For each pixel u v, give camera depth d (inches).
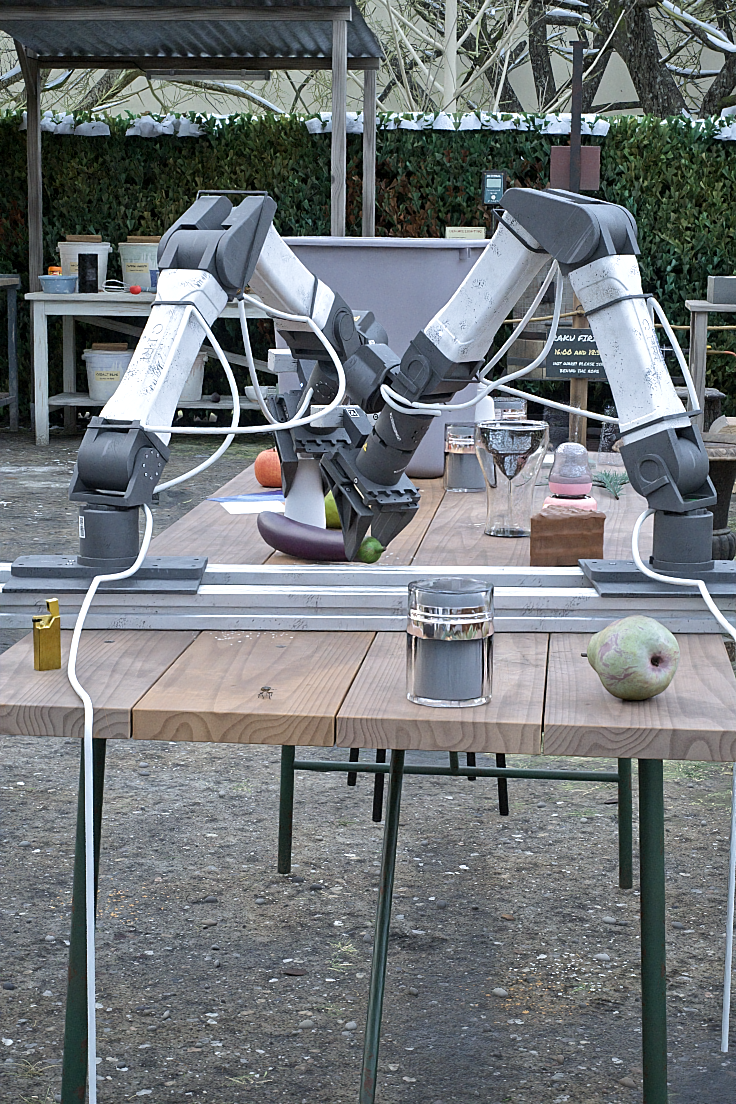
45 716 69.51
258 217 88.70
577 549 97.72
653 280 427.42
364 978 125.59
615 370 84.89
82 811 80.17
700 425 276.03
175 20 361.81
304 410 97.28
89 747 68.41
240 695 71.17
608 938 132.99
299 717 68.61
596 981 125.52
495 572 86.88
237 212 88.58
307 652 78.20
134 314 398.31
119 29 389.72
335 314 95.87
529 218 85.51
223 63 413.45
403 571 86.85
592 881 144.30
